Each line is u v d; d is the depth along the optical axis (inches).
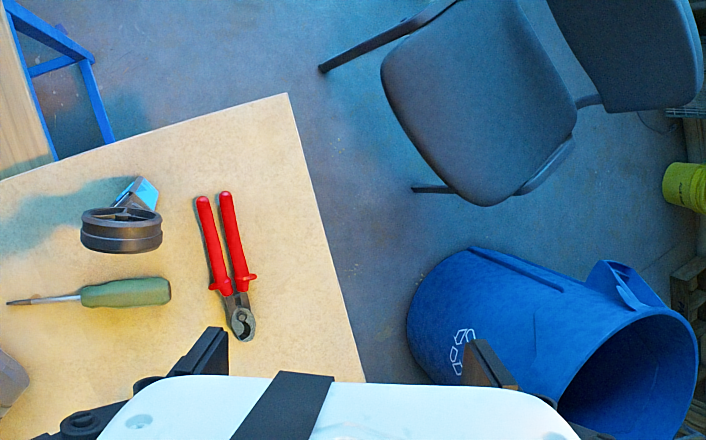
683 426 77.76
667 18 34.95
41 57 47.01
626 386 54.55
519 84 45.48
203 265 23.73
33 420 22.14
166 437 3.25
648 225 82.25
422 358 63.89
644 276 84.57
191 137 22.39
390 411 3.79
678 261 87.72
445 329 57.90
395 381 69.75
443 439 3.40
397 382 69.91
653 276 85.60
